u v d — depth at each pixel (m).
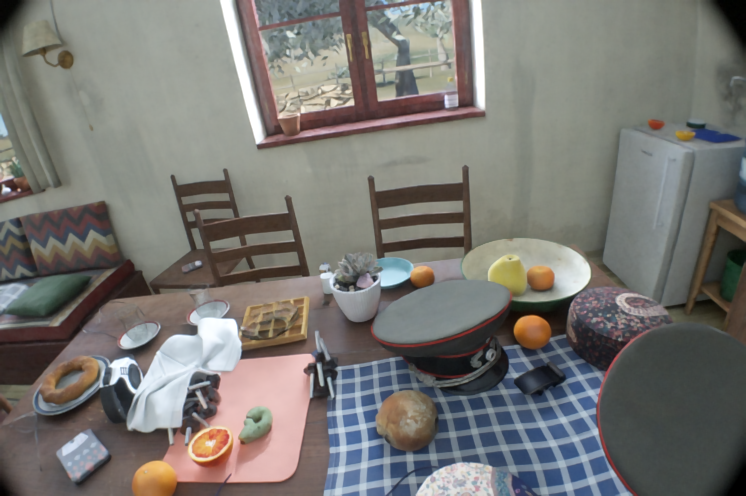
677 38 1.661
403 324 0.702
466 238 1.442
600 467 0.490
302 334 0.838
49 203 2.137
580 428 0.551
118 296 2.106
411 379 0.698
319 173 2.048
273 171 2.045
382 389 0.687
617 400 0.471
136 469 0.593
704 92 1.710
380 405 0.656
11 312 1.742
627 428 0.445
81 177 2.059
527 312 0.768
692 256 1.600
